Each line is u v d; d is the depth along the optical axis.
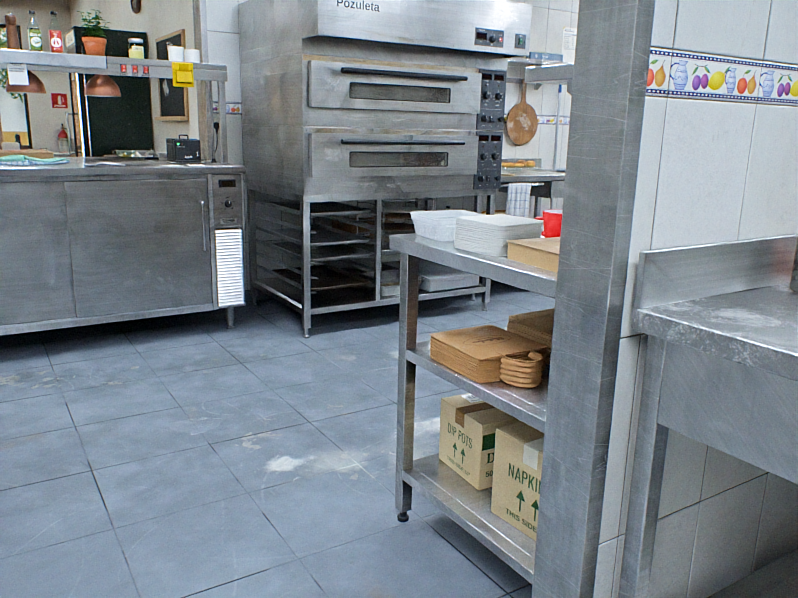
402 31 3.550
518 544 1.694
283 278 4.160
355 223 4.190
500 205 5.657
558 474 1.312
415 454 2.540
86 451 2.502
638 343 1.234
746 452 1.054
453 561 1.916
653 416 1.196
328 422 2.796
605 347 1.184
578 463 1.263
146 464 2.417
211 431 2.689
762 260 1.343
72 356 3.505
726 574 1.597
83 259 3.452
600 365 1.191
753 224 1.346
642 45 1.073
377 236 4.000
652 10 1.068
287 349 3.696
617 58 1.090
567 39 5.650
